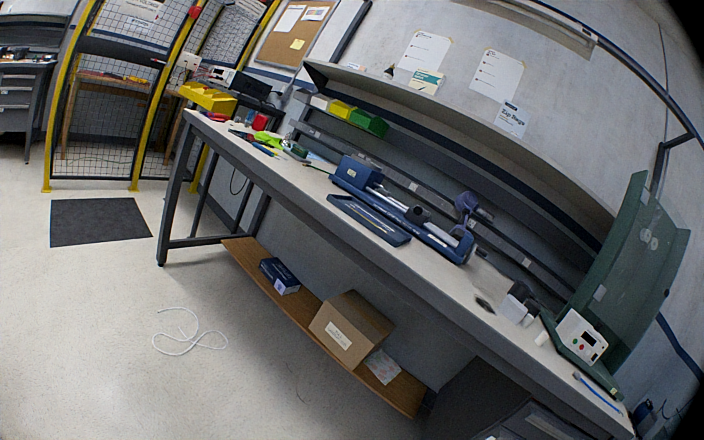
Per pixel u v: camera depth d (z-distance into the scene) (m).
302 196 0.571
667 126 0.316
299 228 1.537
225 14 2.057
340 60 1.337
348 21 1.289
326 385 1.055
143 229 1.349
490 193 0.918
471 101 0.986
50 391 0.297
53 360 0.398
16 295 0.407
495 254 0.975
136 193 1.628
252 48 1.722
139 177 1.629
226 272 1.464
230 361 0.942
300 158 0.896
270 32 1.637
